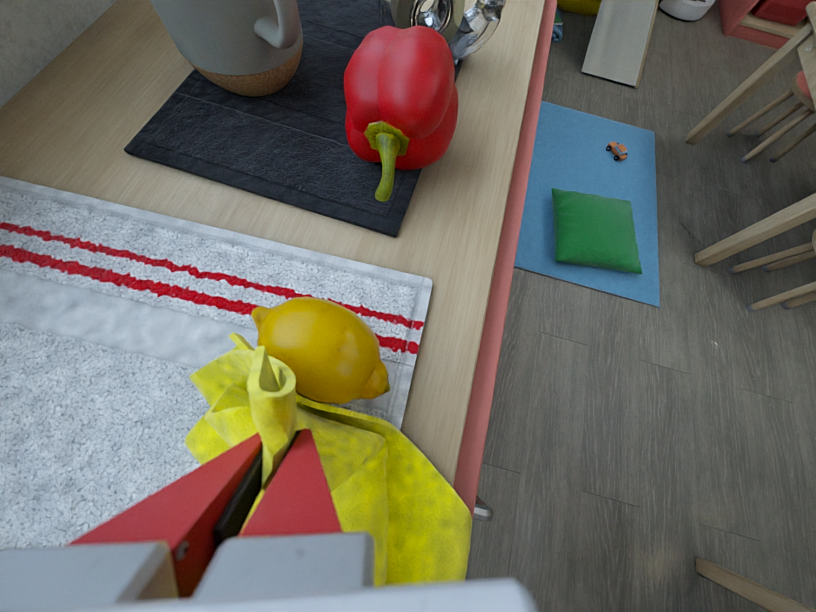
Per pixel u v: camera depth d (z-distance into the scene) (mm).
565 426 956
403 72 157
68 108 223
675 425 989
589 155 1357
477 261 211
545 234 1189
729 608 832
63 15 246
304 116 236
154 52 250
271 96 239
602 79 1560
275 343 130
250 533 53
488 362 207
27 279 175
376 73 166
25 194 193
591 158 1352
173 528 54
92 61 240
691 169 1397
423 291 195
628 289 1138
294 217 209
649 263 1187
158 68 244
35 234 184
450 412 175
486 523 847
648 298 1134
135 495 145
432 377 181
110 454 150
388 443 158
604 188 1299
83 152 211
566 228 1118
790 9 1705
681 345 1089
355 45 269
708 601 833
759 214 1341
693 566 858
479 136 251
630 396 1008
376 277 195
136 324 172
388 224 209
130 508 59
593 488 903
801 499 947
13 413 152
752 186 1396
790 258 1151
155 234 191
